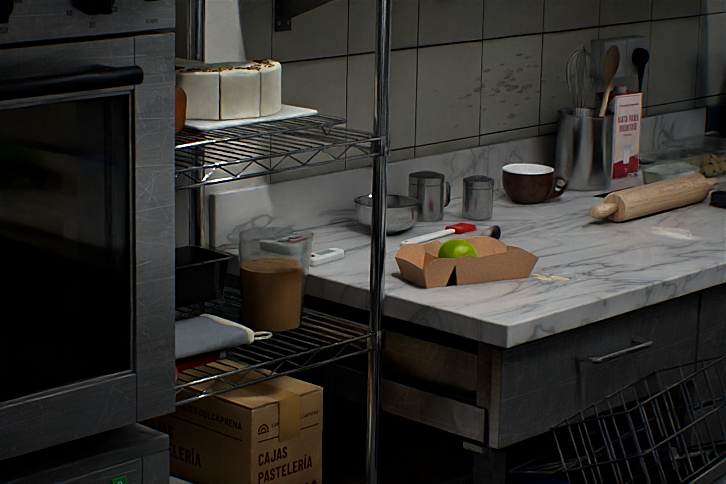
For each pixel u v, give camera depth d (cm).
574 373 308.2
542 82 400.7
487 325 293.8
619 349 316.6
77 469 221.3
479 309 299.6
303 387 310.3
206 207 335.8
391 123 367.9
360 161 363.3
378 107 292.9
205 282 314.1
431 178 359.8
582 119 390.7
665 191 372.5
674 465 293.5
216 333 278.6
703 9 440.8
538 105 401.1
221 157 336.3
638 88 418.9
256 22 336.8
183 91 277.0
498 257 315.2
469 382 302.8
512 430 298.4
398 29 364.7
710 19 443.7
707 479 298.5
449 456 357.7
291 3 338.5
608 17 413.9
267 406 301.7
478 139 388.3
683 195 376.8
